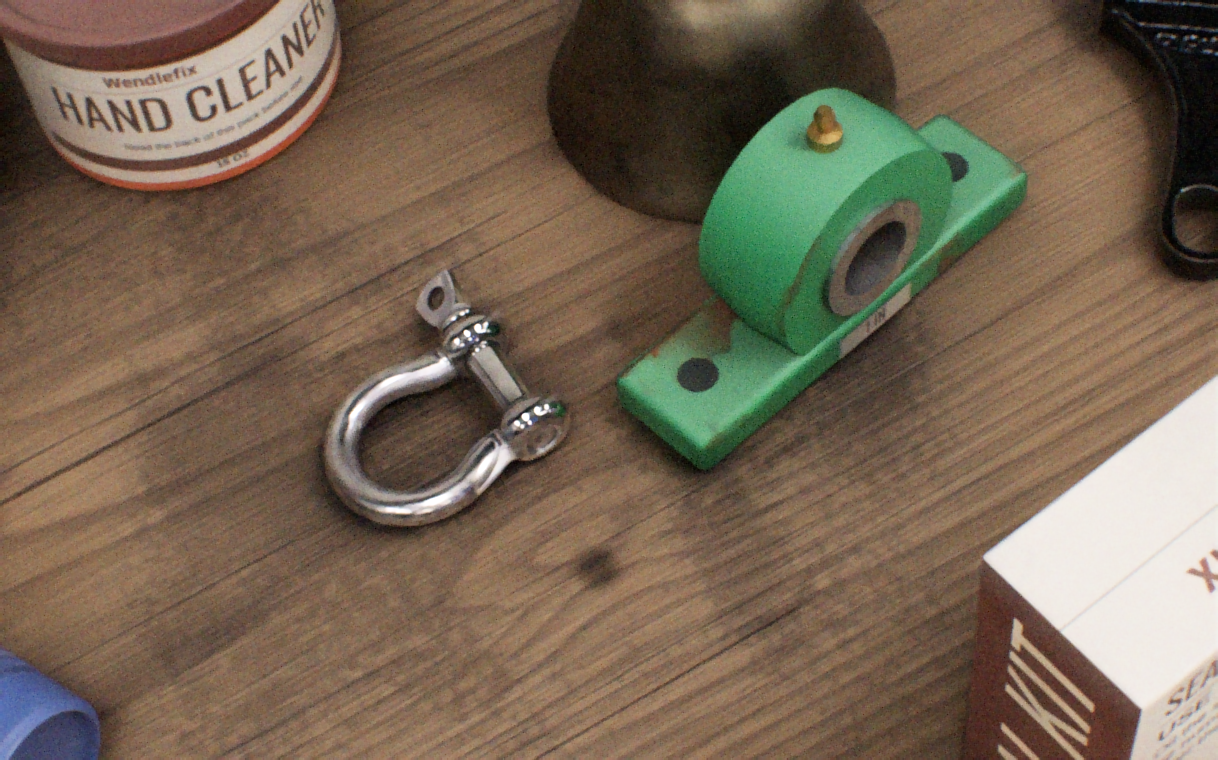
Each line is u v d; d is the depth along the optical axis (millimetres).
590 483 663
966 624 626
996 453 657
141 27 682
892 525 646
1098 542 499
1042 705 517
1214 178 691
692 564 644
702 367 663
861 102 650
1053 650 495
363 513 657
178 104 707
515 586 645
